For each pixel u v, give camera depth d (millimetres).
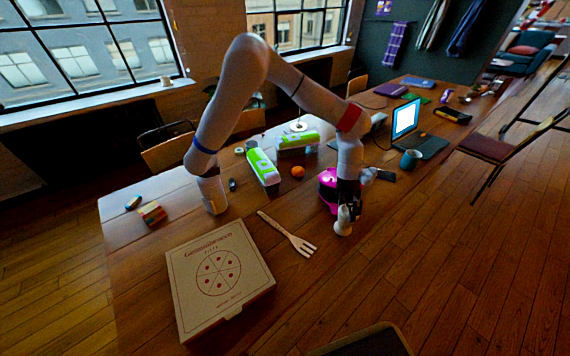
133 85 2072
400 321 1189
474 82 2779
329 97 476
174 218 884
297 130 1437
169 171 1128
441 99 1738
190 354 544
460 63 2733
